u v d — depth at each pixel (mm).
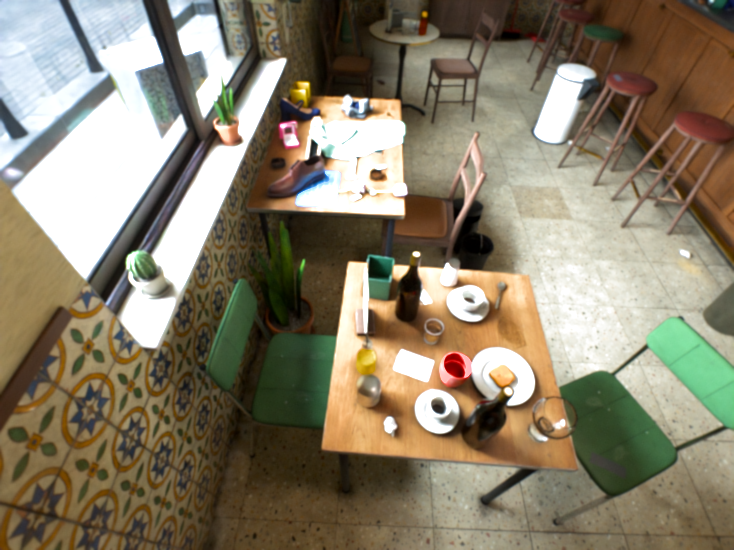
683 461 1733
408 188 2995
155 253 1220
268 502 1583
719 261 2584
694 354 1213
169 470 1169
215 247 1448
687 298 2362
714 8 2796
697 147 2506
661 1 3231
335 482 1641
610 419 1395
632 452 1318
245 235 1790
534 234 2697
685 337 1232
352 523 1544
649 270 2507
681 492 1648
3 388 610
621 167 3291
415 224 2030
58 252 711
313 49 3368
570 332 2174
